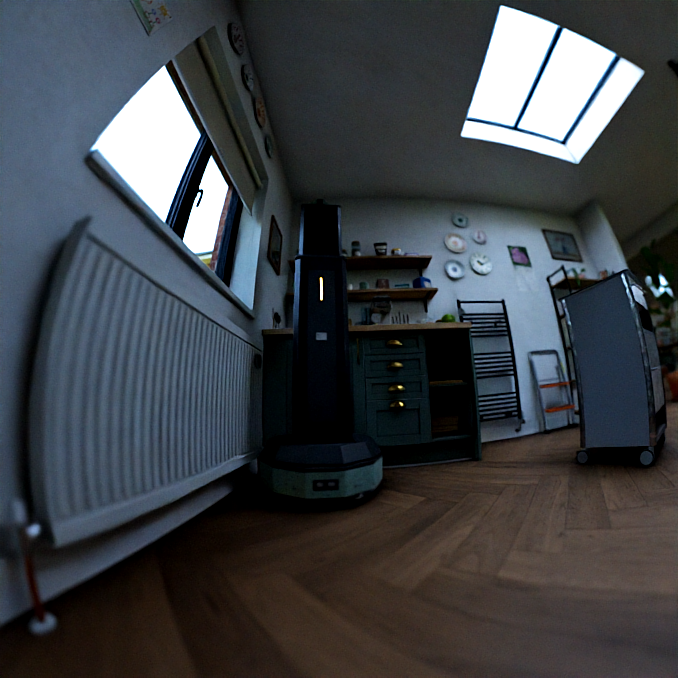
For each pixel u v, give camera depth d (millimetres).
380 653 223
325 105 1606
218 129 1085
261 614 316
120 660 124
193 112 1133
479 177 2244
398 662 199
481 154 1953
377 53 1165
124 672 109
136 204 534
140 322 508
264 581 427
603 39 530
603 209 2196
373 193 2618
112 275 410
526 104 1503
